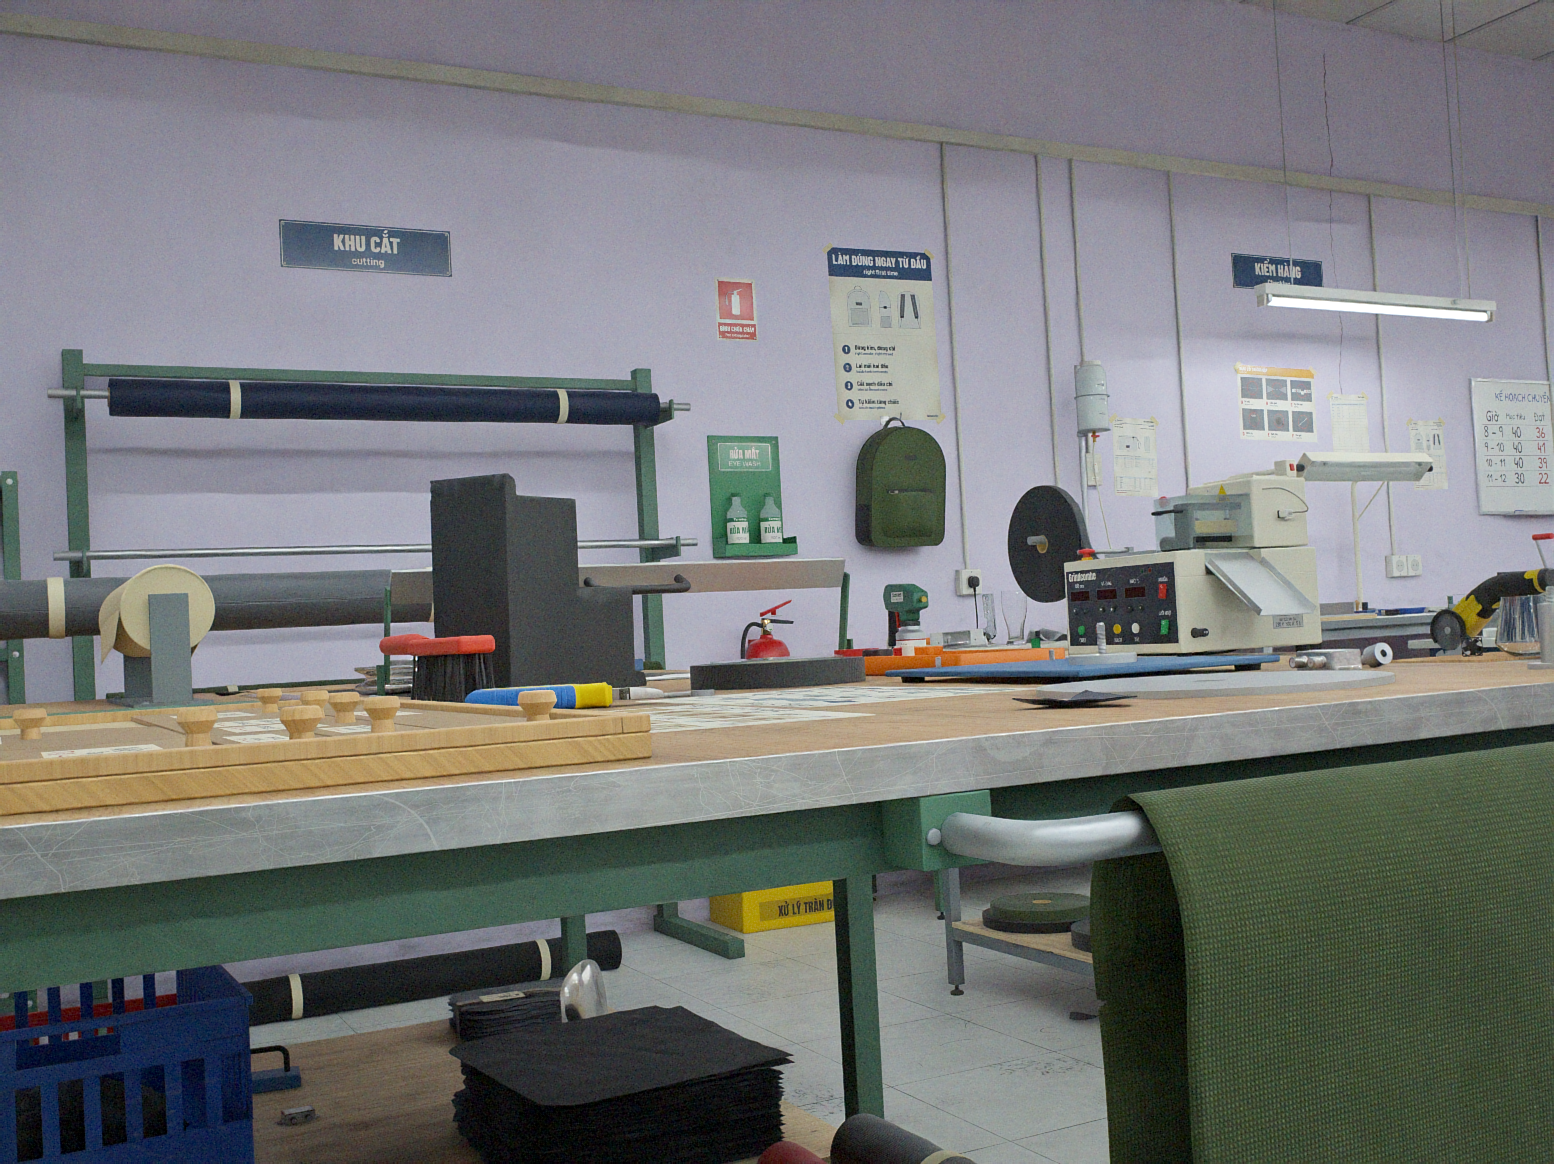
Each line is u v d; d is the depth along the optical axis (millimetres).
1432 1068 732
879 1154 1845
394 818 603
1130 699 970
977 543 5451
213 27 4344
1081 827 670
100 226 4181
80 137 4169
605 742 686
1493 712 899
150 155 4249
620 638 1720
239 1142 1842
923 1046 3296
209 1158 1824
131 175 4224
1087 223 5756
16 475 3745
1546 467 6881
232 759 613
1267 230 6179
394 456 4518
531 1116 1944
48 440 4094
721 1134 2048
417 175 4593
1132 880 729
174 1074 1810
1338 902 706
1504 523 6744
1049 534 3766
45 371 4099
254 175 4375
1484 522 6684
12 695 3716
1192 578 3181
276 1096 2468
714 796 667
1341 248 6368
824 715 962
